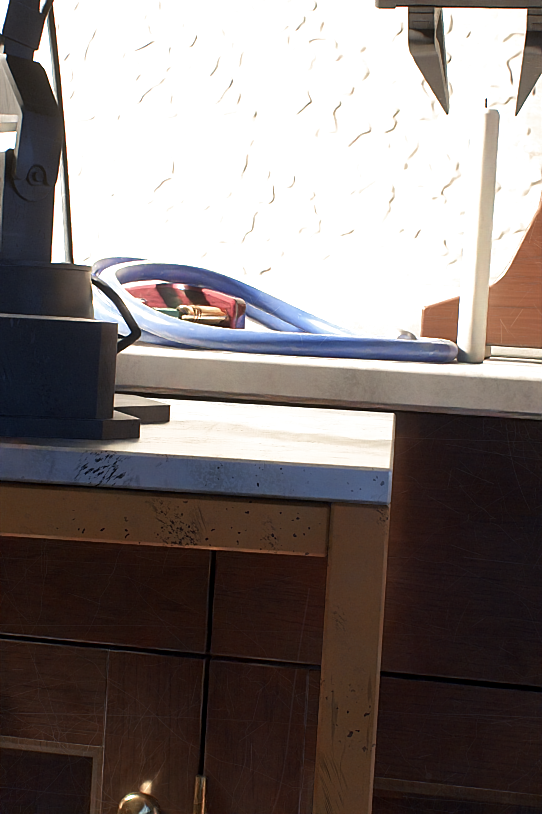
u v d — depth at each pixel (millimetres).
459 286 1804
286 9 1828
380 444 1007
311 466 861
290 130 1832
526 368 1442
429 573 1356
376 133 1815
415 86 1806
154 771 1403
